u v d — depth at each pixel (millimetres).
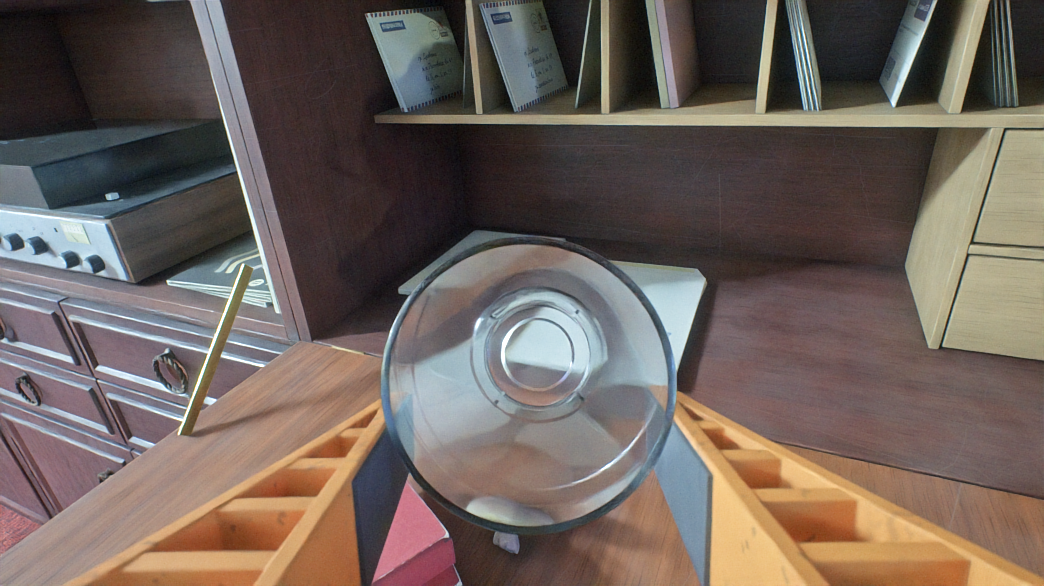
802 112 516
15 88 1117
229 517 87
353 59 659
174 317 760
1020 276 492
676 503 115
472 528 404
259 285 727
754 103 570
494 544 391
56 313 859
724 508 90
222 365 723
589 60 619
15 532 1450
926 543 72
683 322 608
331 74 631
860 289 658
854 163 673
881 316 604
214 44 526
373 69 692
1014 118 448
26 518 1490
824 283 677
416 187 803
